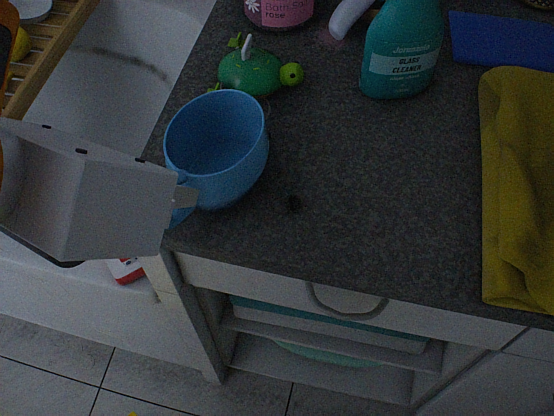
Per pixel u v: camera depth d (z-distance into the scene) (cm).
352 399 124.2
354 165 61.8
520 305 51.9
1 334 132.5
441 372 92.9
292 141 63.7
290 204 59.1
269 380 126.9
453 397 94.4
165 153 52.2
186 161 60.5
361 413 122.5
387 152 62.7
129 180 26.7
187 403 124.0
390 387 117.3
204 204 54.3
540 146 60.6
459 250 56.0
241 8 76.7
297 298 69.6
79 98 148.1
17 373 127.2
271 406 123.6
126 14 120.5
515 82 60.6
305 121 65.3
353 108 66.3
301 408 123.3
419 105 66.6
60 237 24.3
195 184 51.8
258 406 123.6
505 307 52.5
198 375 127.5
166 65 125.0
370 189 60.1
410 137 63.9
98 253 26.3
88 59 136.1
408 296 54.6
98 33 127.9
